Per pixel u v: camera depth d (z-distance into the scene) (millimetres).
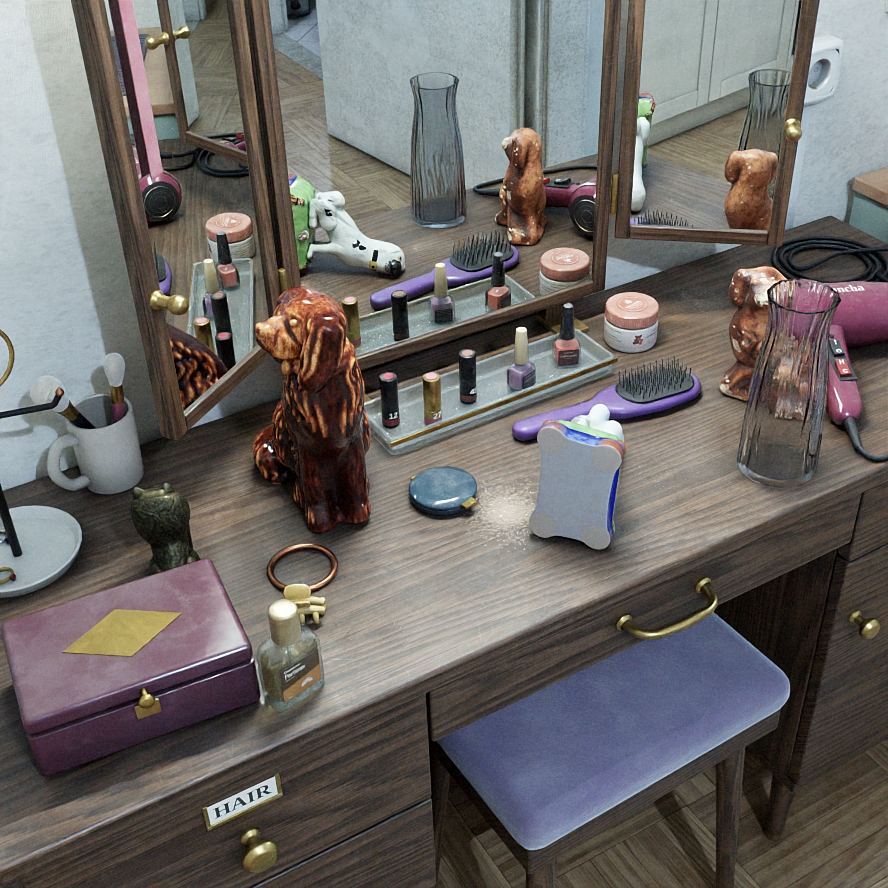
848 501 1282
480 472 1260
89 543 1188
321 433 1097
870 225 1716
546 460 1122
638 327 1416
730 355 1428
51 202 1150
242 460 1290
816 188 1702
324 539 1182
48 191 1143
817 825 1771
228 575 1144
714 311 1511
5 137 1097
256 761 977
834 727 1551
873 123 1693
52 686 942
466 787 1375
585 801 1274
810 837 1755
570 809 1266
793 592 1455
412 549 1166
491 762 1309
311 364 1044
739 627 1582
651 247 1594
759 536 1190
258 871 1034
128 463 1235
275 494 1241
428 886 1246
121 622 996
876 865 1715
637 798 1345
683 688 1384
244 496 1240
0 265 1156
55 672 954
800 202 1700
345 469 1156
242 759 969
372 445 1305
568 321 1377
